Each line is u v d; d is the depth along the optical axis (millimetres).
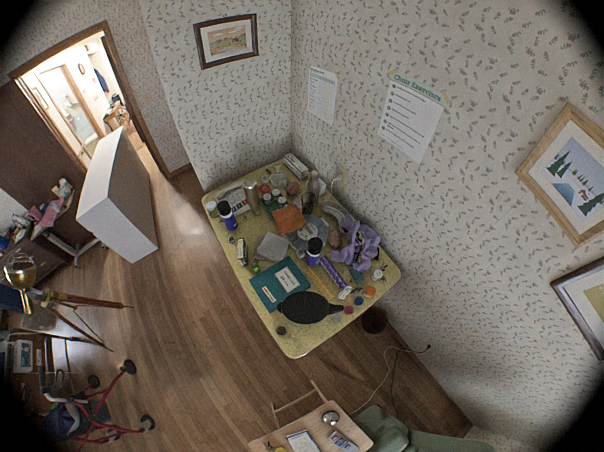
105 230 1184
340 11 511
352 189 1097
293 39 811
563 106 156
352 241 994
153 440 677
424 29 347
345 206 1239
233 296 1577
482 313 582
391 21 406
